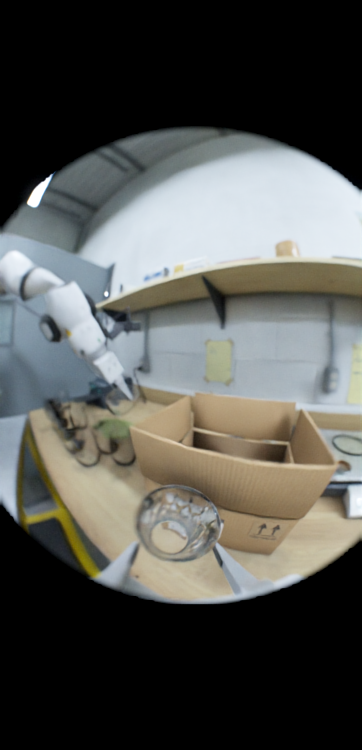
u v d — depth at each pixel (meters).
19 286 0.213
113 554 0.117
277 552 0.125
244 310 0.713
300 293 0.575
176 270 0.654
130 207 1.132
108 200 1.459
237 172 0.576
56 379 0.897
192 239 0.810
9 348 0.540
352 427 0.474
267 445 0.309
